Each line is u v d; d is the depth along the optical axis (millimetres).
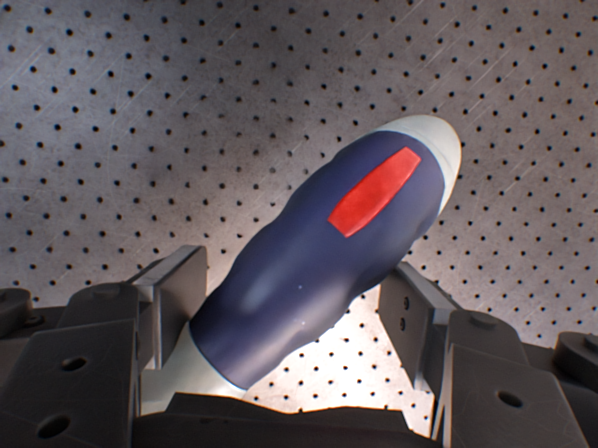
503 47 336
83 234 320
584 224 373
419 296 76
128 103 308
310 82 321
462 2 325
